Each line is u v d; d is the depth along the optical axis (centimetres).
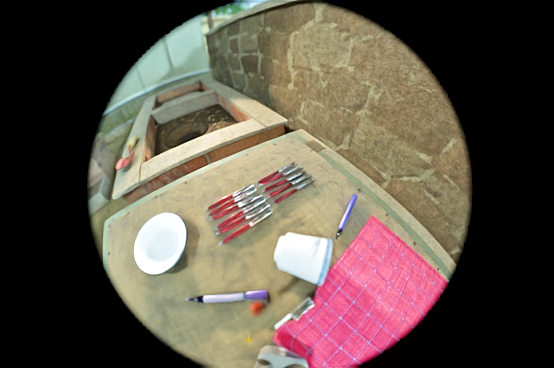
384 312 19.5
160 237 27.6
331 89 49.4
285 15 43.0
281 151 47.3
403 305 19.5
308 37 43.0
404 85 29.0
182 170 53.8
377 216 32.5
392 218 32.0
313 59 48.0
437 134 27.2
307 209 33.8
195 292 22.3
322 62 46.0
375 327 18.0
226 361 15.1
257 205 33.8
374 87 37.1
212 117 99.7
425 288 20.6
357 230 30.5
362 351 15.5
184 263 25.4
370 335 17.2
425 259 24.8
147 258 23.7
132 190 44.2
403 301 20.0
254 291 22.4
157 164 48.7
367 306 20.7
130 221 30.1
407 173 40.6
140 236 25.2
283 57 59.1
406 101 30.6
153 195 36.3
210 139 57.7
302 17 38.2
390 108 36.0
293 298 22.6
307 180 39.3
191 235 29.2
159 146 77.9
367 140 48.5
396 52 24.8
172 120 101.1
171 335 16.4
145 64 154.6
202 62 215.5
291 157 45.3
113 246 25.1
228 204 33.5
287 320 20.3
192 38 171.8
